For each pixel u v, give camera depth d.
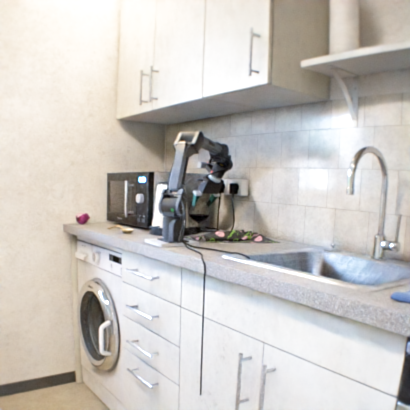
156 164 2.544
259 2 1.369
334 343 0.967
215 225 2.222
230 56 1.520
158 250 1.477
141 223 2.032
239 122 2.001
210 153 1.866
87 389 2.399
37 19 1.975
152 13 1.925
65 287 2.355
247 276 1.126
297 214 1.776
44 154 2.152
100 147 2.323
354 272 1.438
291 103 1.703
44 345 2.339
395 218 1.418
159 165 2.557
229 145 2.075
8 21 1.896
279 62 1.403
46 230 2.236
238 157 2.032
